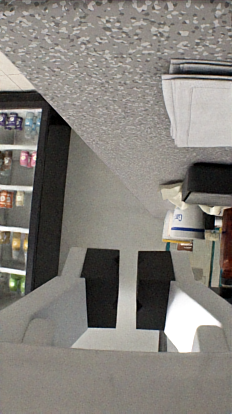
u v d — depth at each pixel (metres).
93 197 2.997
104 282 0.083
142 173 0.569
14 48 0.170
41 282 2.541
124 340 2.873
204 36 0.145
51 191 2.634
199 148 0.361
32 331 0.063
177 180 0.612
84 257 0.091
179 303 0.079
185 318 0.077
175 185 0.610
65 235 3.014
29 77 0.209
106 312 0.087
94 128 0.322
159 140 0.345
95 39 0.158
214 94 0.194
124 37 0.154
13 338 0.061
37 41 0.162
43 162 2.412
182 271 0.085
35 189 2.378
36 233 2.382
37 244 2.419
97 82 0.212
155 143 0.359
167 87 0.193
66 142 2.910
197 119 0.244
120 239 2.937
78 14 0.137
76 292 0.080
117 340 2.883
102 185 2.992
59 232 2.915
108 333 2.899
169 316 0.084
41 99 2.455
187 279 0.082
